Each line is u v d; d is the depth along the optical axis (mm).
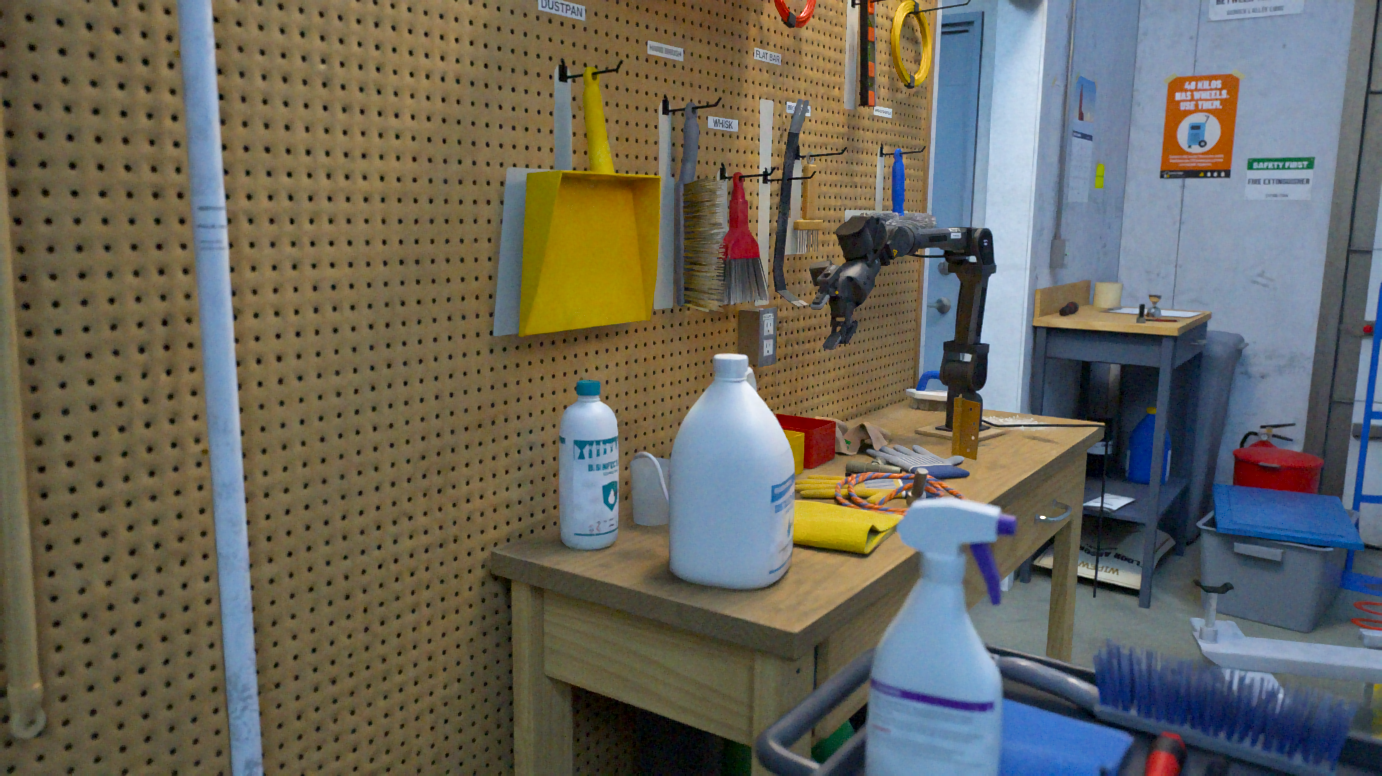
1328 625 3433
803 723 972
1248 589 3448
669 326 1773
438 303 1338
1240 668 2734
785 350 2123
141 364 1027
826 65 2139
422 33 1271
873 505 1663
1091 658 3154
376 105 1226
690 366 1839
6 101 907
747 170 1928
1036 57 3405
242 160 1093
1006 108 3482
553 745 1525
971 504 807
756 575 1296
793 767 900
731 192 1890
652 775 1596
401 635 1346
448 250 1343
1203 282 4494
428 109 1291
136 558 1044
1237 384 4471
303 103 1146
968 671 799
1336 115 4141
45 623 978
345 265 1214
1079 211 4030
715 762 1585
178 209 1042
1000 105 3492
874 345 2489
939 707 806
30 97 920
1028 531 1994
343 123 1191
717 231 1865
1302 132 4214
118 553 1028
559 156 1498
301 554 1206
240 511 1062
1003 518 790
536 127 1453
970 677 798
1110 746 943
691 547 1310
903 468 1925
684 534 1313
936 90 2673
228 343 1032
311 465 1204
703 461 1286
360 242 1228
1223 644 2780
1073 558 2409
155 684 1075
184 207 1047
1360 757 941
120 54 980
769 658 1230
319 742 1256
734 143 1881
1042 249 3659
